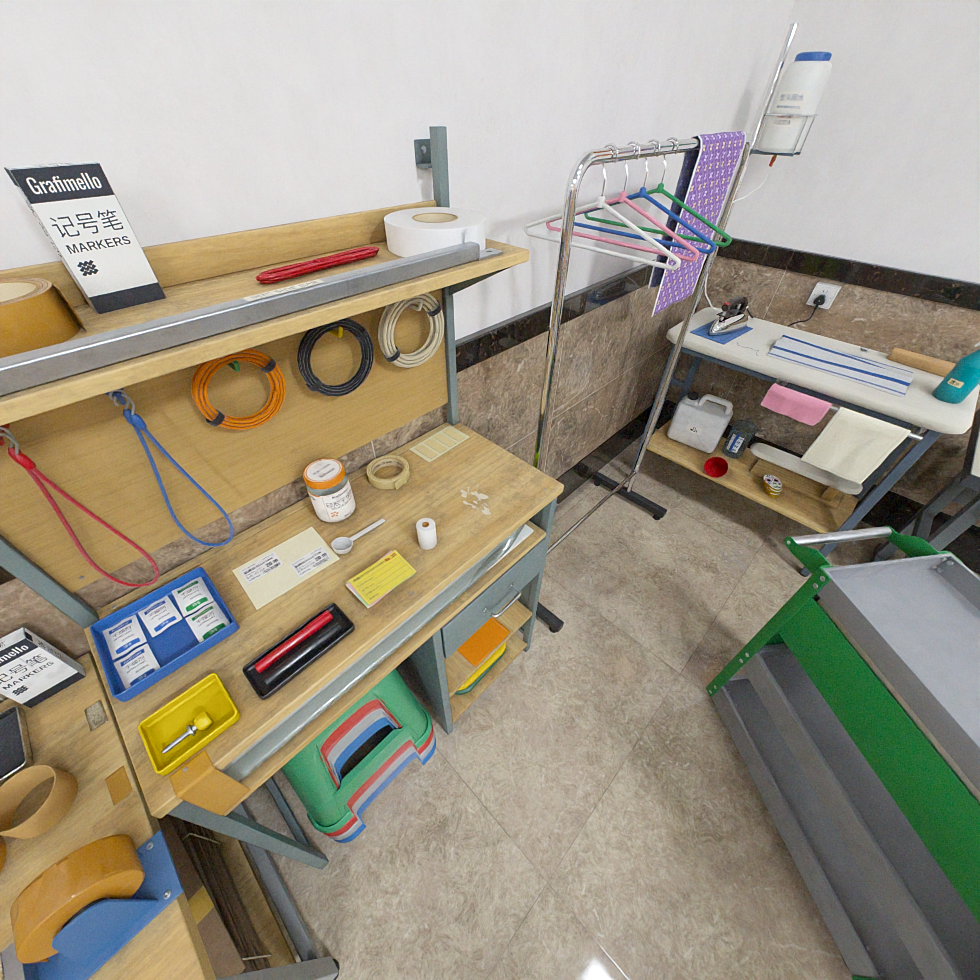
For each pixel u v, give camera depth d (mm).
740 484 1939
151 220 586
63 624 745
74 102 490
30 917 434
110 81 502
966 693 823
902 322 1688
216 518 824
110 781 638
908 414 1336
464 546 874
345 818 1084
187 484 751
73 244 478
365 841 1206
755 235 1895
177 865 918
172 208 595
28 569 631
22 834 575
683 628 1699
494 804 1273
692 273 1335
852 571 990
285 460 871
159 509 738
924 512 1717
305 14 595
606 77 1047
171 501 746
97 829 597
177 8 511
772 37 1508
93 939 485
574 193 780
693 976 1030
